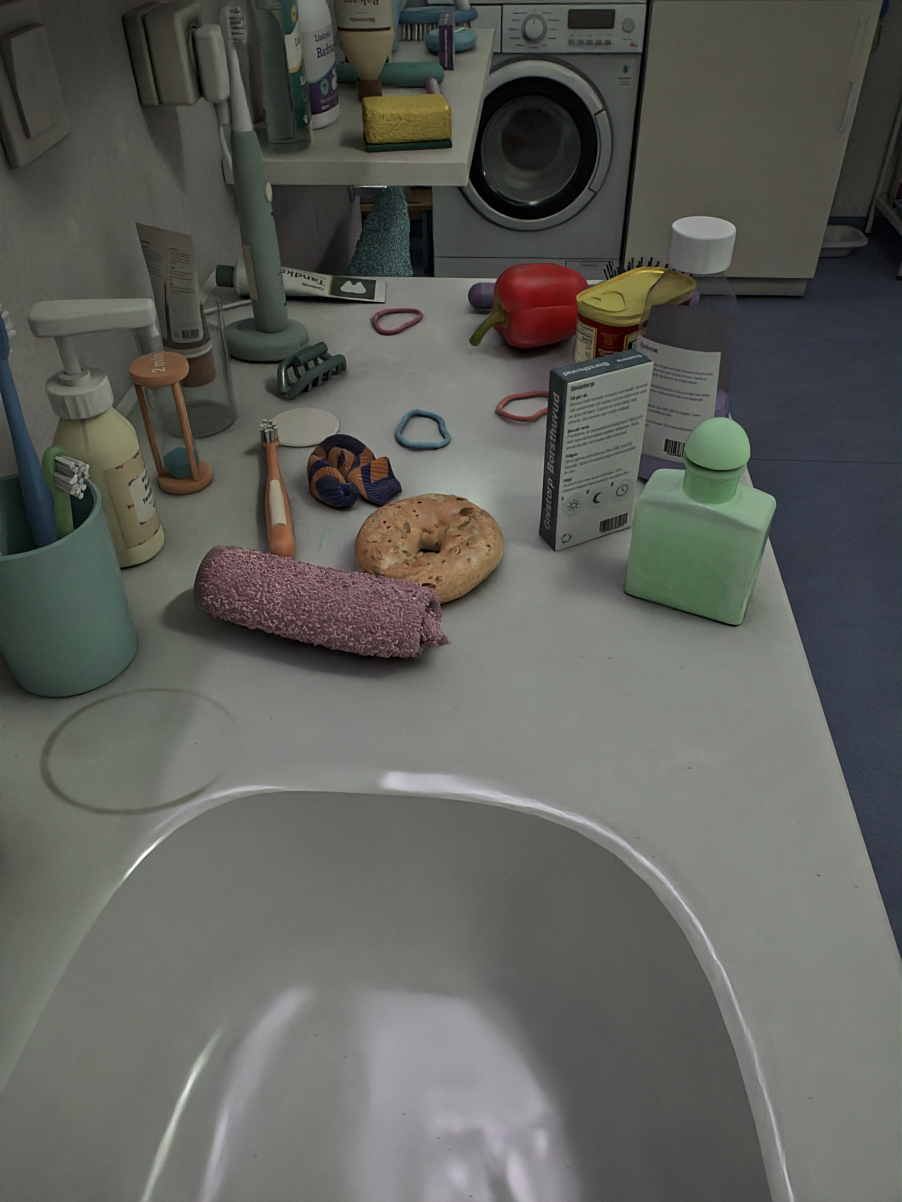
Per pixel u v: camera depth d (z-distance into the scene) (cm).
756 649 51.7
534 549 59.0
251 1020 48.2
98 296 69.3
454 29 136.0
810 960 37.8
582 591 55.8
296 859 47.7
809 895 40.0
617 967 44.5
